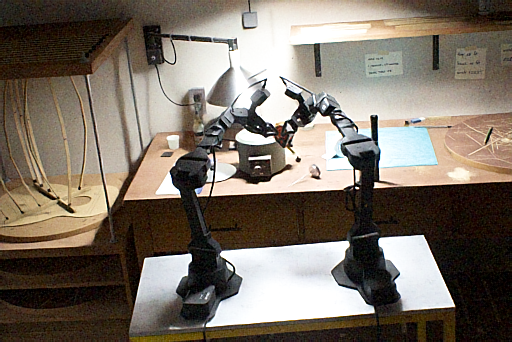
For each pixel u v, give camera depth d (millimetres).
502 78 3470
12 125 3697
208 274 2639
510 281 3626
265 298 2629
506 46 3416
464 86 3494
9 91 3491
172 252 3781
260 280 2734
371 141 2561
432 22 3239
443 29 3170
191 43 3499
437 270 2699
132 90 3545
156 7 3449
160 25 3477
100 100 3624
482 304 3454
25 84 3196
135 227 3108
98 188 3522
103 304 3322
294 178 3064
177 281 2773
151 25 3473
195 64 3533
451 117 3519
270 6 3416
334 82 3524
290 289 2666
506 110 3523
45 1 3469
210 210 3060
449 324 2521
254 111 2796
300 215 3045
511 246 3769
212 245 2627
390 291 2534
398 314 2505
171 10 3450
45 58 2916
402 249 2846
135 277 3268
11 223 3272
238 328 2517
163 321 2555
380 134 3392
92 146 3712
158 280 2789
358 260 2636
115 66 3560
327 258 2832
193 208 2549
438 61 3456
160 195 3023
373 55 3467
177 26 3474
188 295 2580
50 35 3273
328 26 3300
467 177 2945
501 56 3433
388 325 3395
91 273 3254
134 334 2514
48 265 3300
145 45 3493
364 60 3479
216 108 3604
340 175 3054
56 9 3480
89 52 2959
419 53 3452
